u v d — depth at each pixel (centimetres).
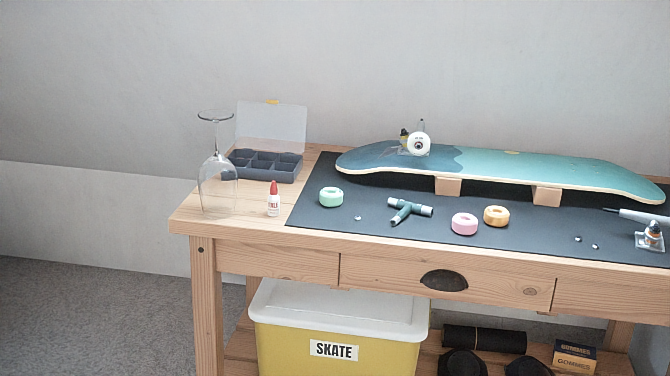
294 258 148.2
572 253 136.8
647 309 139.8
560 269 134.4
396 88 175.3
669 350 184.4
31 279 251.0
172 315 234.0
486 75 165.4
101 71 188.8
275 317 162.3
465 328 190.0
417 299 172.0
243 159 169.2
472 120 182.7
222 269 152.3
